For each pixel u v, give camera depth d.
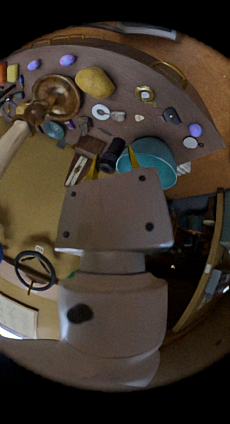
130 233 0.075
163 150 0.243
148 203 0.081
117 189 0.096
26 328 0.253
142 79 0.139
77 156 0.418
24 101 0.215
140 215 0.079
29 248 0.392
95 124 0.328
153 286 0.058
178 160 0.355
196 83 0.339
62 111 0.268
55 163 0.464
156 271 4.807
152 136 0.306
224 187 1.249
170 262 4.770
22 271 0.342
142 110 0.228
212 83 0.245
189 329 0.889
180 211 2.939
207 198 1.757
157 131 0.279
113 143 0.355
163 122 0.240
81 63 0.107
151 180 0.090
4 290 0.285
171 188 2.060
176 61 0.228
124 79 0.150
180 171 0.753
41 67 0.089
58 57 0.072
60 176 0.471
